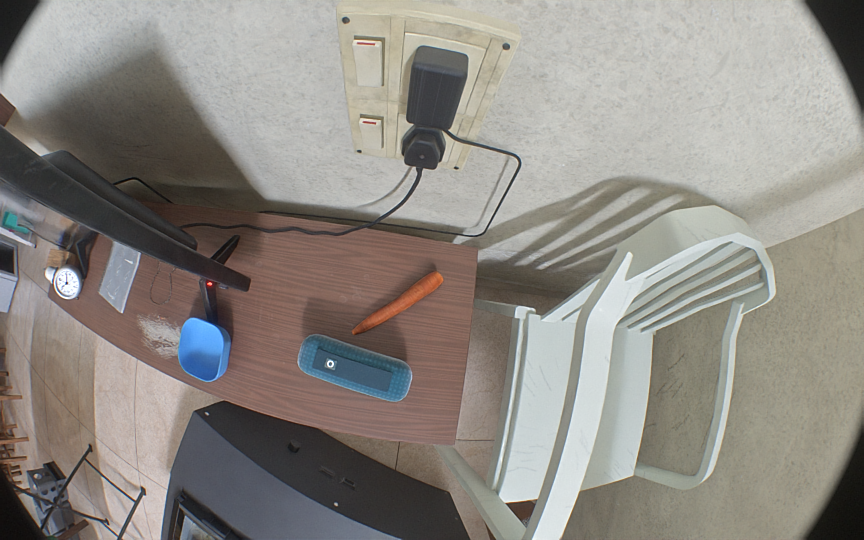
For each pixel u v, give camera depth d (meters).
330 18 0.147
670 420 0.457
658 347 0.581
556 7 0.116
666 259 0.200
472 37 0.140
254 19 0.135
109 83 0.137
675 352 0.513
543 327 0.504
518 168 0.283
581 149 0.256
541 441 0.442
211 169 0.382
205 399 0.714
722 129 0.139
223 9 0.116
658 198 0.290
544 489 0.234
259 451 0.444
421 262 0.451
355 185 0.420
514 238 0.535
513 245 0.572
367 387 0.328
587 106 0.197
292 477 0.430
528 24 0.137
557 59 0.160
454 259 0.460
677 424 0.429
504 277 0.837
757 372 0.247
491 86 0.180
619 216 0.366
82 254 0.308
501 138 0.272
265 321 0.391
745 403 0.254
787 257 0.208
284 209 0.541
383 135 0.258
